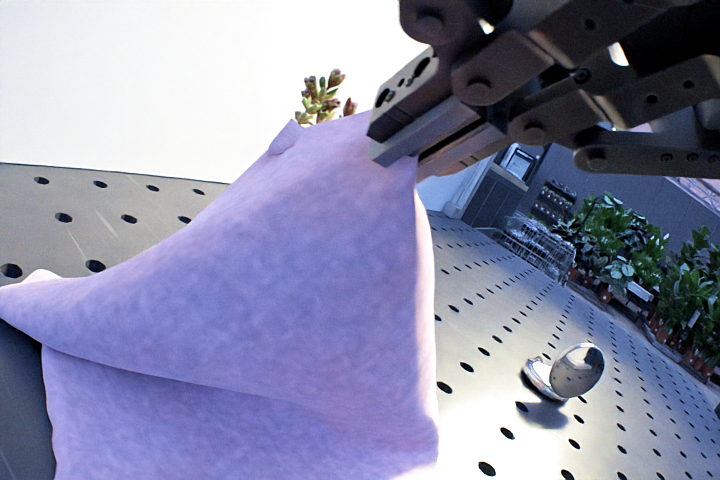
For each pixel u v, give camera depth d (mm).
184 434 148
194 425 155
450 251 660
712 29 57
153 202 317
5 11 183
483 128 102
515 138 101
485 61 83
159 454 133
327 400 149
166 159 366
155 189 347
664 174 97
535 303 635
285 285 124
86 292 131
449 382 289
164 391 161
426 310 140
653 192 10486
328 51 442
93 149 301
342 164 134
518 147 11995
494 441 244
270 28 367
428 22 75
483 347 376
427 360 150
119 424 132
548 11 64
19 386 121
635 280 7466
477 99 93
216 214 137
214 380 137
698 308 5562
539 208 12071
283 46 393
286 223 126
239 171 448
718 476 333
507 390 318
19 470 94
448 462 208
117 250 236
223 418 167
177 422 151
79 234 227
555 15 63
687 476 304
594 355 317
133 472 119
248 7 335
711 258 6945
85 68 257
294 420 180
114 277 131
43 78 235
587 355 317
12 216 201
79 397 127
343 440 182
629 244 6405
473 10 78
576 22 63
